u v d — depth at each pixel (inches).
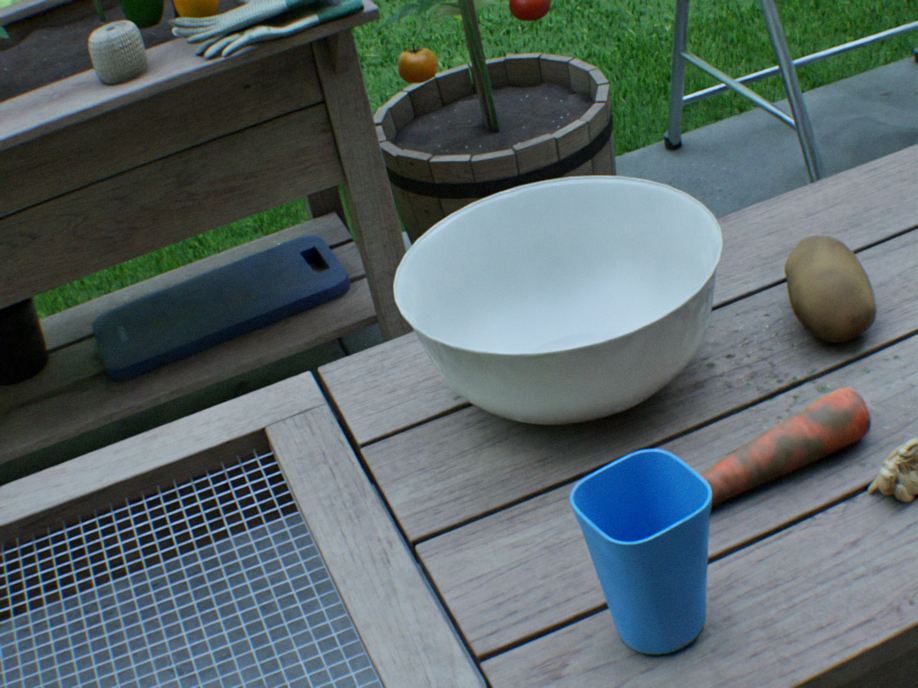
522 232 40.71
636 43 140.14
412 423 38.58
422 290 38.57
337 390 40.52
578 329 40.51
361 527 35.17
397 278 37.40
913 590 29.77
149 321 94.83
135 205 79.84
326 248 98.65
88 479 38.91
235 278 97.47
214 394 100.87
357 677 74.69
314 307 94.38
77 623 81.94
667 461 29.36
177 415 99.41
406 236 115.54
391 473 36.82
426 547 34.10
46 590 39.64
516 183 94.04
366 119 82.75
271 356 90.63
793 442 33.20
